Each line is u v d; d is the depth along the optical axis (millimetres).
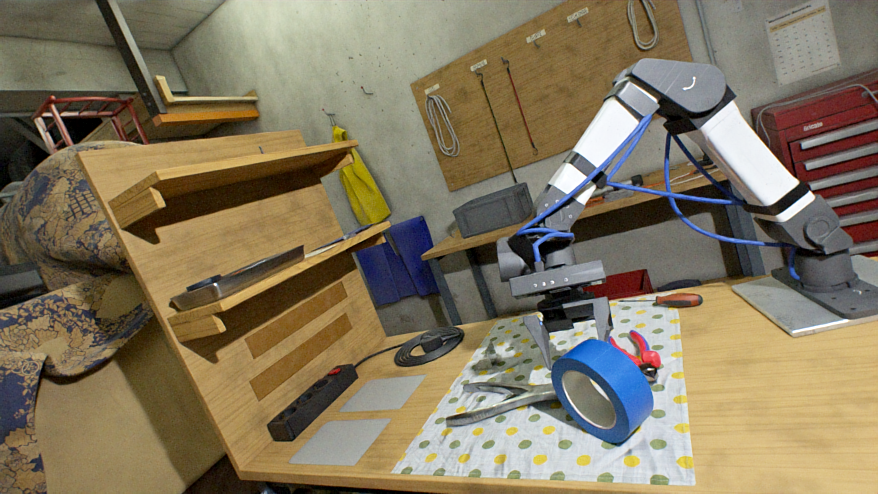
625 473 477
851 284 617
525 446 579
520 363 804
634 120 607
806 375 519
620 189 2059
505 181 2555
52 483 1129
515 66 2315
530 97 2332
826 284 628
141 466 1282
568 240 666
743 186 625
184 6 2902
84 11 2581
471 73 2427
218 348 824
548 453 551
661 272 2338
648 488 450
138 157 782
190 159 866
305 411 880
